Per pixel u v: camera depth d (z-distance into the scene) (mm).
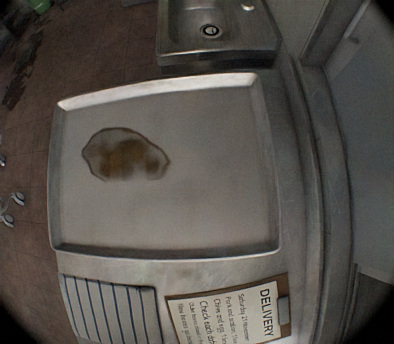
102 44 1668
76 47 1707
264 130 460
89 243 463
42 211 1397
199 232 449
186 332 413
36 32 1911
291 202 465
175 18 730
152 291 435
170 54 571
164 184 477
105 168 497
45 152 1497
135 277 459
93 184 492
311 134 423
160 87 510
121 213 472
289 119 505
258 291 423
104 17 1765
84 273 469
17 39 1949
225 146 483
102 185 490
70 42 1740
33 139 1539
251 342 389
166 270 458
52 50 1756
